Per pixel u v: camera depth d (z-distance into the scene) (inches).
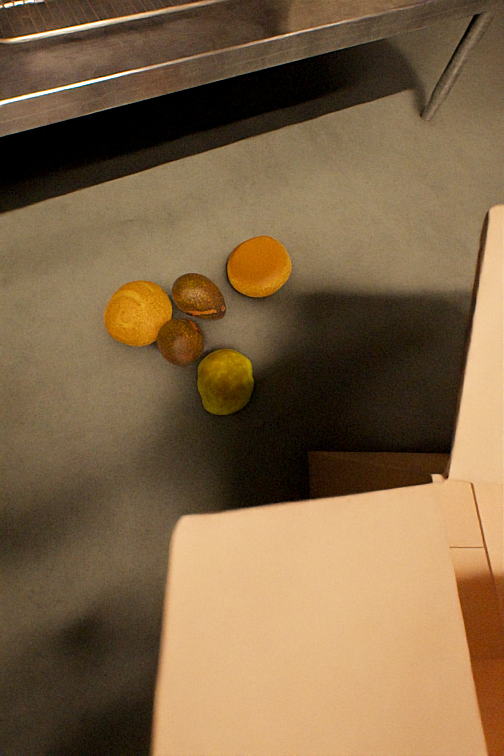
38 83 11.76
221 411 13.69
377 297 18.34
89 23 12.40
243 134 22.81
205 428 15.13
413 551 4.11
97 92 12.42
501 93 26.29
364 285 18.60
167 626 2.28
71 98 12.19
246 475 14.46
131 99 13.20
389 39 28.39
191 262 18.55
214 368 13.26
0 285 17.35
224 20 13.96
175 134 22.44
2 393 15.23
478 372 4.52
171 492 14.04
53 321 16.74
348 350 17.01
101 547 13.15
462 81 26.62
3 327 16.47
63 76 11.98
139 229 19.23
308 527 3.22
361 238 19.88
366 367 16.71
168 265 18.39
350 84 25.66
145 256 18.54
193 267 18.43
